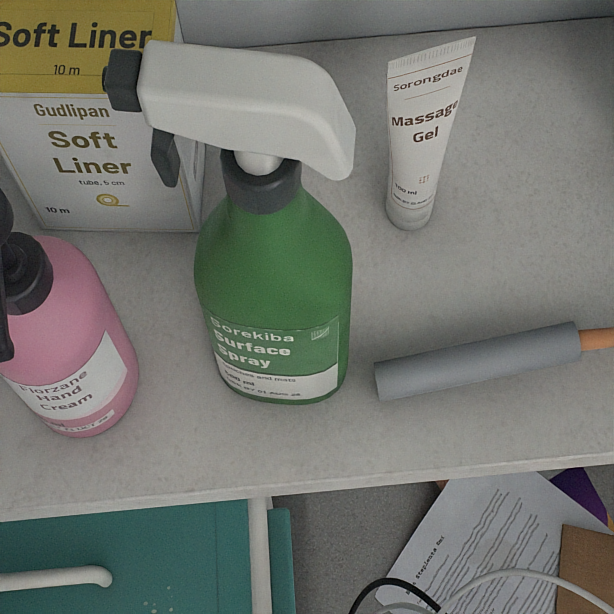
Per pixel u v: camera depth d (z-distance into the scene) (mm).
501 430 551
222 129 342
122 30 486
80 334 457
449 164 617
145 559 794
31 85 475
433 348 570
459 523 1003
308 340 467
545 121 628
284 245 407
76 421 522
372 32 654
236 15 626
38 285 430
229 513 809
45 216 587
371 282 586
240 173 370
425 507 1016
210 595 783
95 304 464
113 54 337
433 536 999
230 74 332
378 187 611
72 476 544
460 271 588
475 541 999
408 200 566
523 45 651
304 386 525
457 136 624
